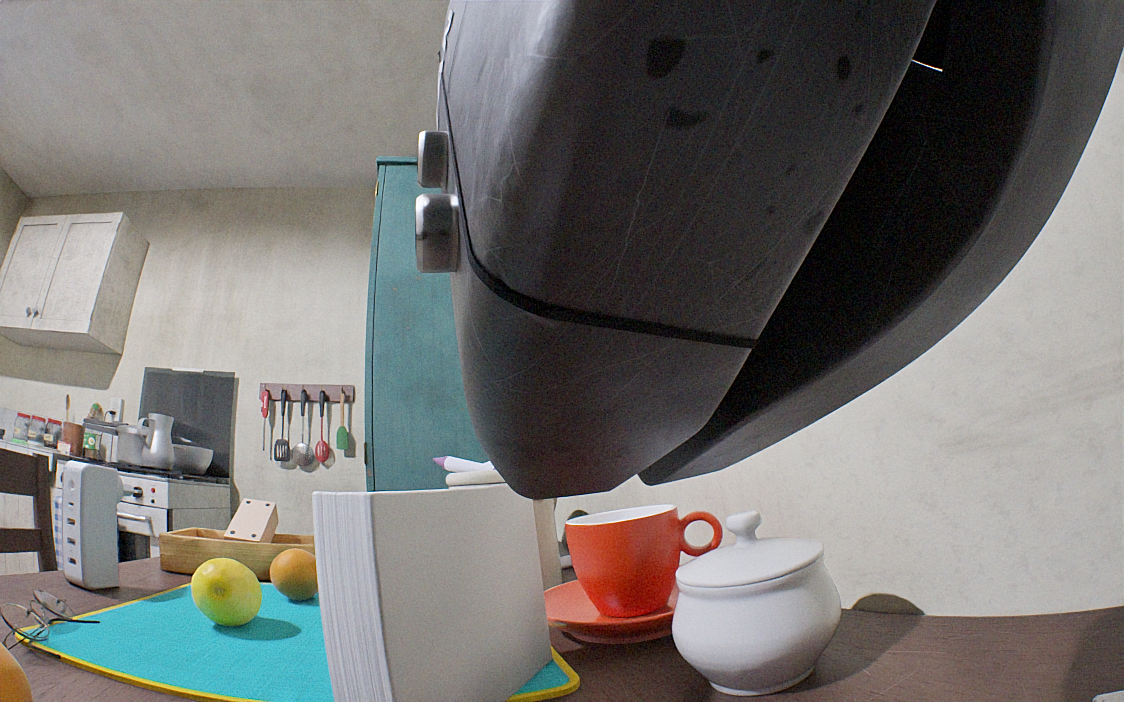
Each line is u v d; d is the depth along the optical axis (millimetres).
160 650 152
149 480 1009
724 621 151
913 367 197
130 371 1578
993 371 149
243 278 1975
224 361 1771
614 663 209
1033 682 52
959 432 163
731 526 193
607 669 201
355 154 2147
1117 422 81
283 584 326
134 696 95
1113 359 88
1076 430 100
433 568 163
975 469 149
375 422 927
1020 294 137
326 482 1682
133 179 1885
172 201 2022
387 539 146
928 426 183
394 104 1897
